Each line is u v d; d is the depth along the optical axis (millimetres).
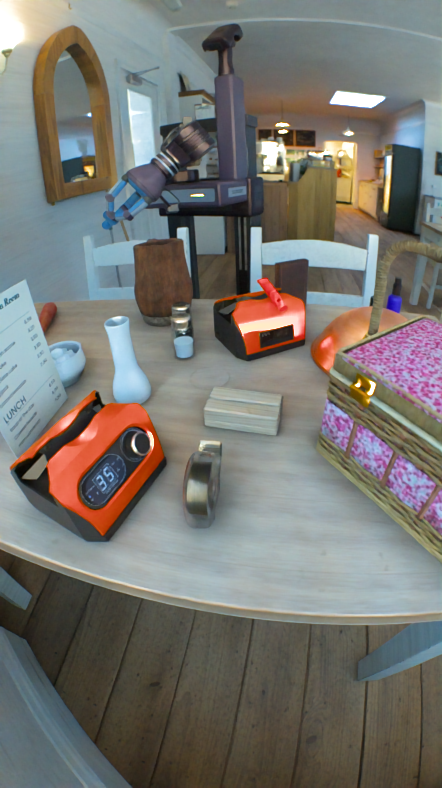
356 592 267
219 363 596
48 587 930
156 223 3027
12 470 306
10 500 364
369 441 328
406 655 454
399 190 5416
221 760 516
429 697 572
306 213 3662
